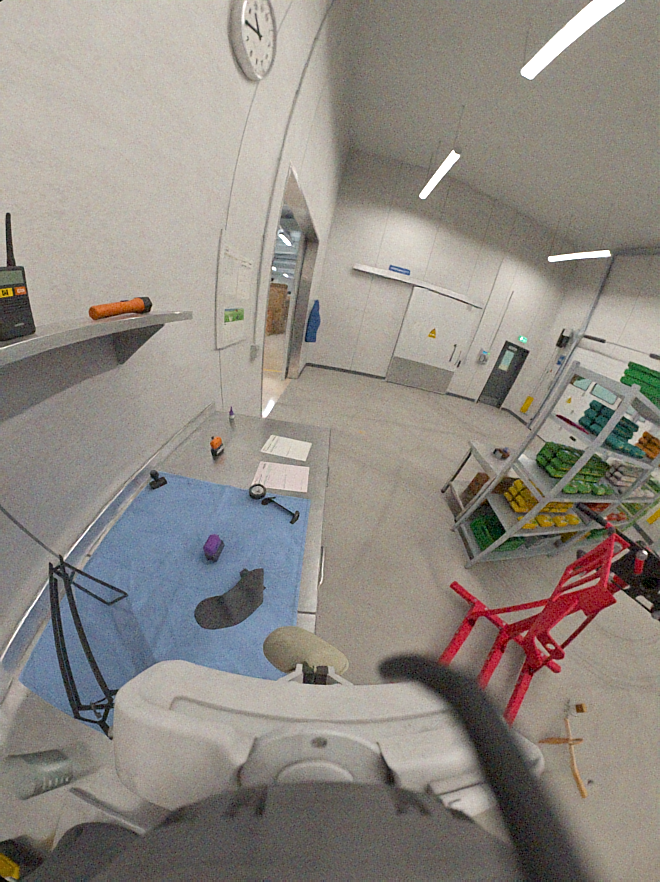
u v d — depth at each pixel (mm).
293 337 3877
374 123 1631
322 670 118
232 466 825
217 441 833
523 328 4595
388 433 3161
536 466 1260
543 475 1171
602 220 1744
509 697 649
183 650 298
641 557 376
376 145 2185
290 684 87
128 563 409
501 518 1321
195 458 811
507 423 5028
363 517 1801
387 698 77
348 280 4203
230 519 626
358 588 1266
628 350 2505
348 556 1464
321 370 5287
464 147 1718
